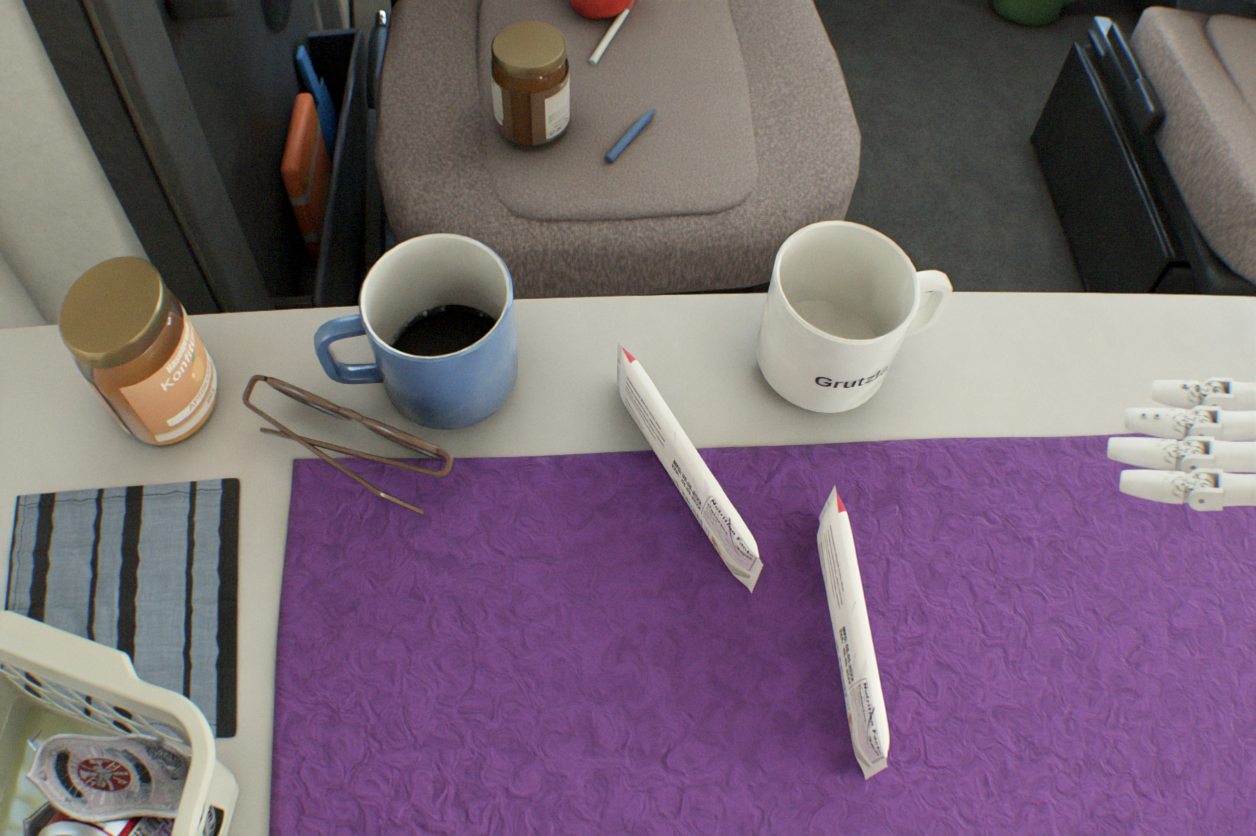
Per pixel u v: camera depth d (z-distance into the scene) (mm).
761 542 570
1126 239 1425
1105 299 663
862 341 531
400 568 556
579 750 513
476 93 1077
